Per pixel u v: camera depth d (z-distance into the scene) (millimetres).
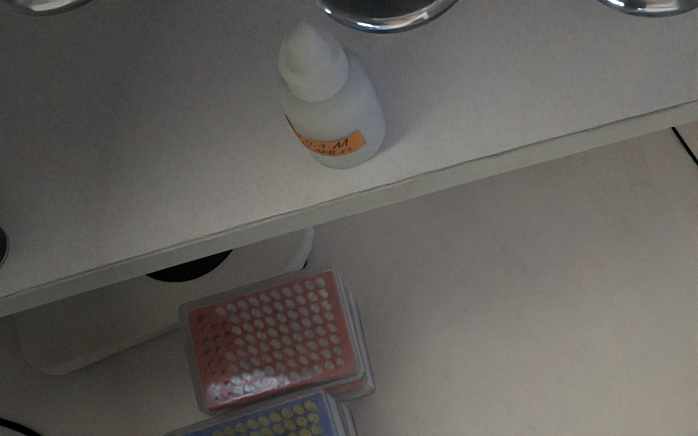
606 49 429
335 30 428
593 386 926
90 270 400
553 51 428
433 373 924
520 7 433
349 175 413
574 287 947
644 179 974
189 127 416
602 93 424
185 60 423
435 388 921
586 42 430
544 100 423
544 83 425
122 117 417
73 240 403
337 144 387
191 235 405
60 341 890
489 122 420
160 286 906
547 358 931
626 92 425
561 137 419
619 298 946
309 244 930
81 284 407
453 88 423
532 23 431
